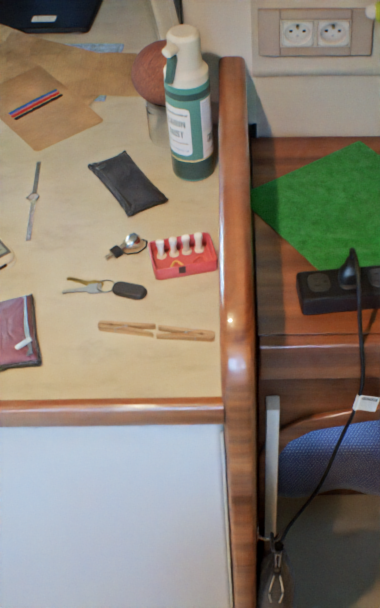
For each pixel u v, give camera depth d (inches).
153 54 54.07
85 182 57.74
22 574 63.48
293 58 55.32
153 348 49.72
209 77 57.33
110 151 59.38
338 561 89.34
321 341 50.64
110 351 49.76
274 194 57.43
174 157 56.16
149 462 50.99
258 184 58.19
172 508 55.19
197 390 47.98
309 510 92.78
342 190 57.34
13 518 56.72
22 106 62.60
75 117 61.58
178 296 51.75
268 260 54.32
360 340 49.92
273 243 55.10
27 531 58.10
